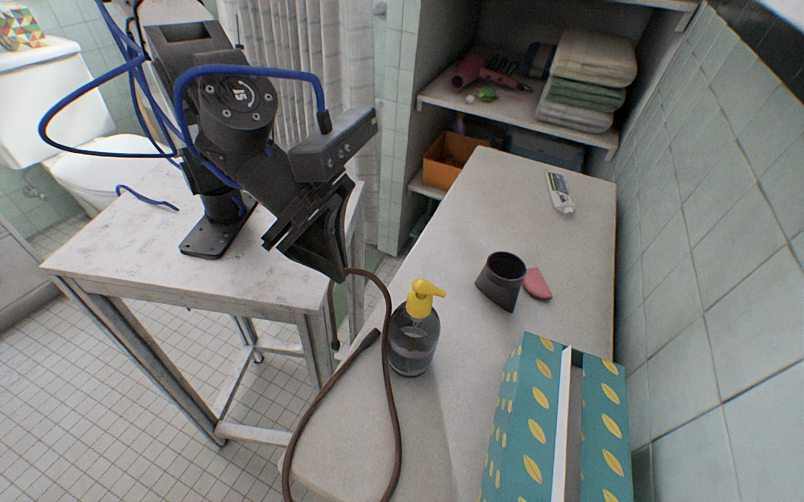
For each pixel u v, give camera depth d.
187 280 0.527
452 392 0.462
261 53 1.322
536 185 0.817
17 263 1.287
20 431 1.131
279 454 1.137
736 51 0.546
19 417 1.158
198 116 0.309
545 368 0.403
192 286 0.520
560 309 0.570
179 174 0.709
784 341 0.279
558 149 1.526
